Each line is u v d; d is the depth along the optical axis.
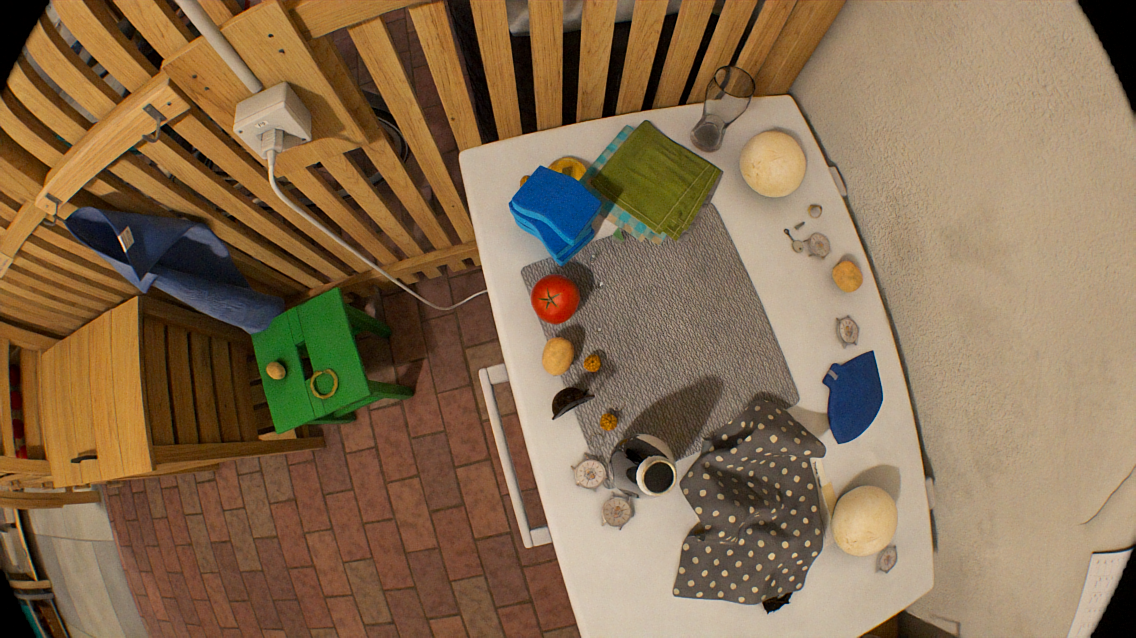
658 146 0.655
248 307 0.954
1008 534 0.449
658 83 0.824
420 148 0.793
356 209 1.571
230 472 1.384
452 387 1.455
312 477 1.392
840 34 0.613
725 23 0.632
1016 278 0.420
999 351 0.472
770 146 0.586
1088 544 0.241
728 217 0.650
